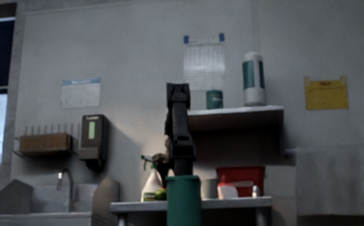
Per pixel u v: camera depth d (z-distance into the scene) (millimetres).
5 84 2919
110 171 2487
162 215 1989
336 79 2455
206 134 2471
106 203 2234
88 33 2743
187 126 1811
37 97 2672
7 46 2998
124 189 2449
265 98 2341
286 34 2566
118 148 2517
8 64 2959
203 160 2434
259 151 2406
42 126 2616
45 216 2058
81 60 2699
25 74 2726
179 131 1787
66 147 2461
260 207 1845
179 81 2576
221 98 2327
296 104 2448
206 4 2687
